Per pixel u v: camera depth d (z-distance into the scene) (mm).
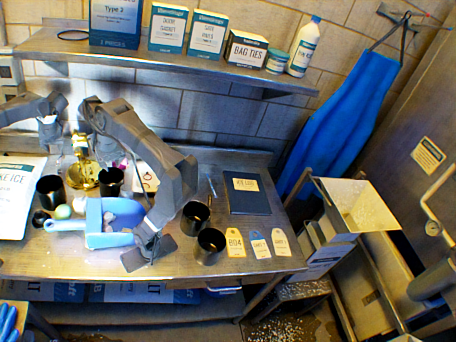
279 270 936
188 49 794
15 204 772
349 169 1543
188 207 971
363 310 1401
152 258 800
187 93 1083
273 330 1585
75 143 858
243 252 957
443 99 961
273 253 986
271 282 1121
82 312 1200
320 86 1158
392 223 1017
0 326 634
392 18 944
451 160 929
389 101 1279
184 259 882
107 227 870
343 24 957
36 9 736
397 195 1196
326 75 1120
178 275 834
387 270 1280
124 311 1265
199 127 1217
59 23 780
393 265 1247
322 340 1589
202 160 1258
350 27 968
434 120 1008
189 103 1119
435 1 905
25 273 697
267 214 1119
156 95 1065
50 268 734
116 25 689
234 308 1421
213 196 1132
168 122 1169
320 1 882
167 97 1080
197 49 798
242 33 807
